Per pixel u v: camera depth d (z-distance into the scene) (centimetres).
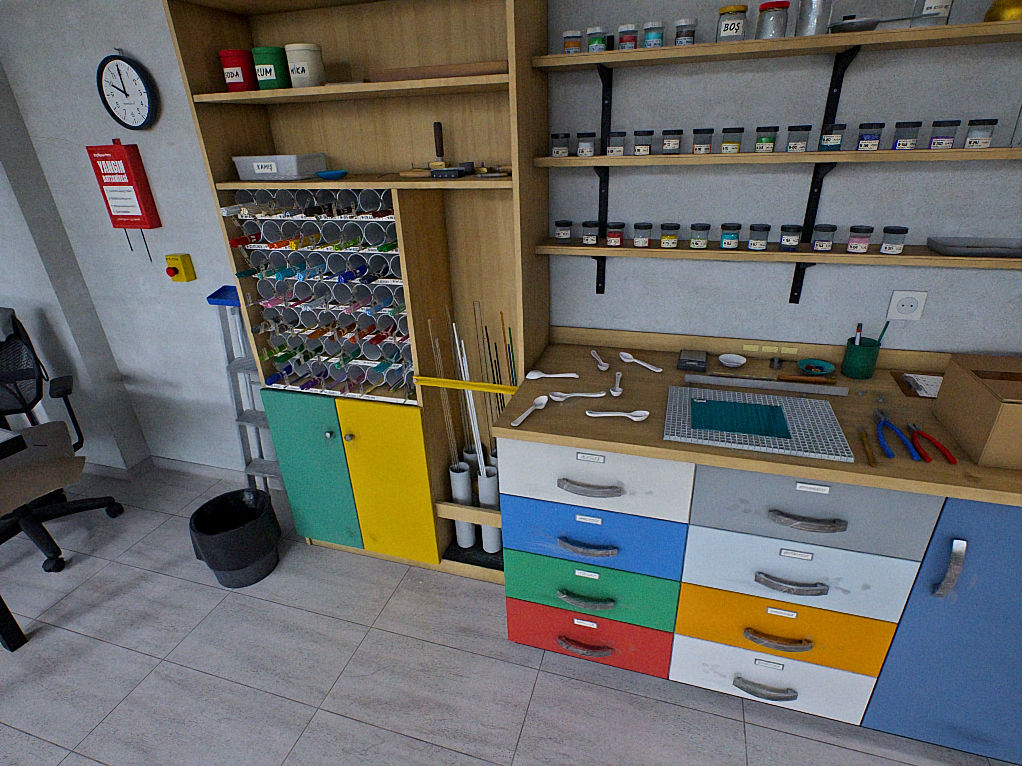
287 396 192.2
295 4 158.8
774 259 141.6
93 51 196.8
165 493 268.2
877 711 141.6
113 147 205.3
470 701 165.3
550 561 153.6
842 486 118.6
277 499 260.7
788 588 129.3
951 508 113.6
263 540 206.2
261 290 188.5
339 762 150.6
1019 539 112.1
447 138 169.9
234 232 175.6
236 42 169.1
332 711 163.9
